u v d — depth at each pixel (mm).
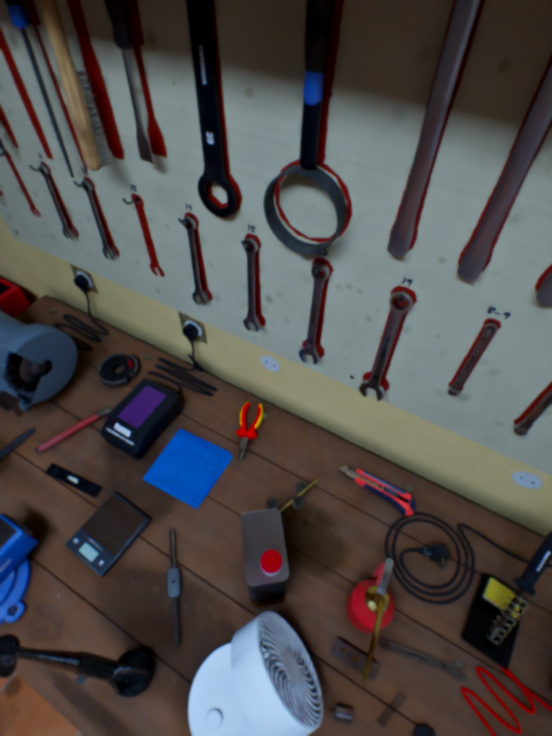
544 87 344
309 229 578
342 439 968
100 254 910
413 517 855
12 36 610
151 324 1106
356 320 653
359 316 644
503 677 690
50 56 600
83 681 681
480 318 538
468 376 616
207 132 538
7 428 979
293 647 655
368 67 408
